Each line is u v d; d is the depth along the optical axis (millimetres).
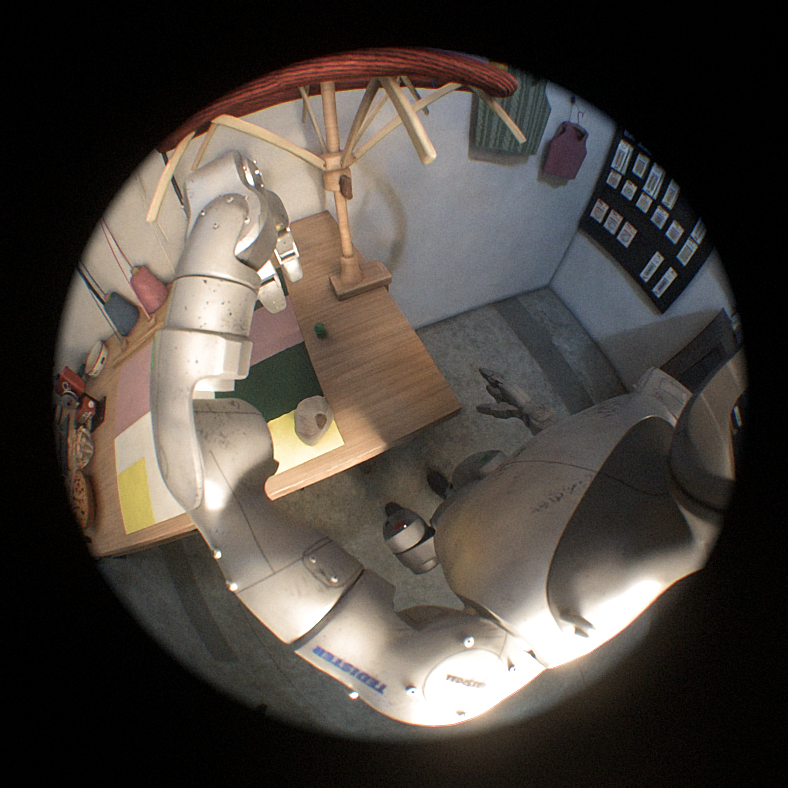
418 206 788
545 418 438
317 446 379
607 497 97
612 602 67
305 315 479
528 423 508
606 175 737
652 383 152
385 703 54
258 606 81
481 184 768
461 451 1242
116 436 358
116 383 418
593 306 1422
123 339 434
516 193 851
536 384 1391
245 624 822
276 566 90
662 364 1031
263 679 652
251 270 121
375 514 1120
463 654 72
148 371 430
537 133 502
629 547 73
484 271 1296
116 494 306
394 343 453
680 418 62
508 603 90
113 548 247
